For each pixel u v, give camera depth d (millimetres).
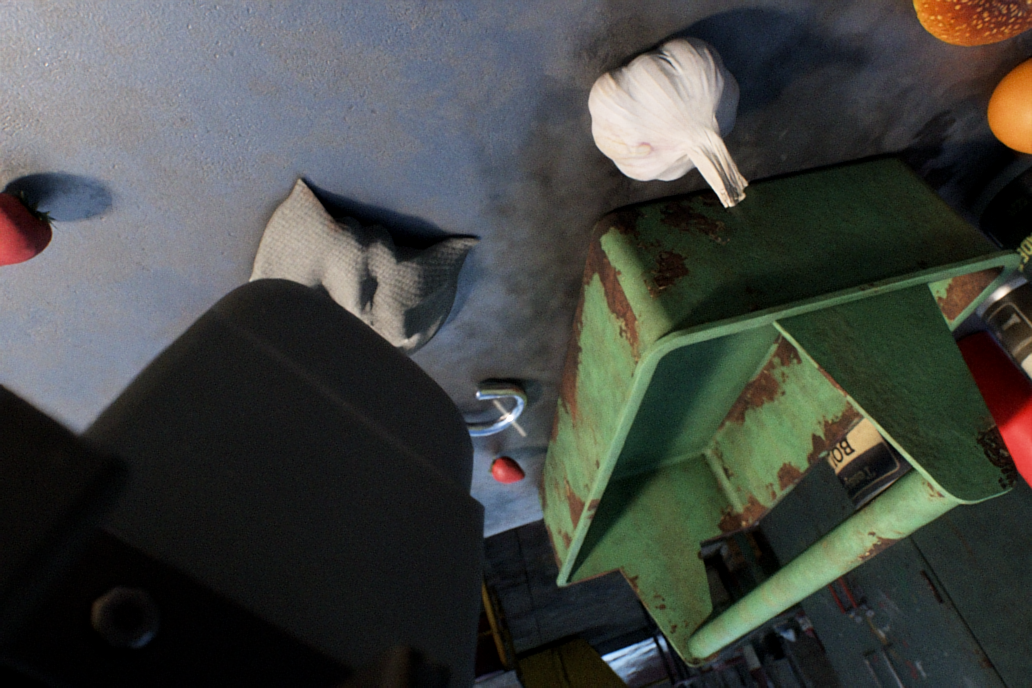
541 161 308
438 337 397
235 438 59
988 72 354
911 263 332
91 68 215
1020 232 417
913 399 288
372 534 64
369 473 69
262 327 75
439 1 233
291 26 224
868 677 2387
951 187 436
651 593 626
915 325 310
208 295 312
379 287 311
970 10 274
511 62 261
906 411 284
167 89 228
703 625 613
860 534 333
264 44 226
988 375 658
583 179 326
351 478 67
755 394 595
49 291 282
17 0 194
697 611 619
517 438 547
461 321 391
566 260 374
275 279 83
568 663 6985
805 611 2752
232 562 51
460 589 68
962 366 299
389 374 87
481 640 4906
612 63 276
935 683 1989
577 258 376
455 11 237
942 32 289
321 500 62
